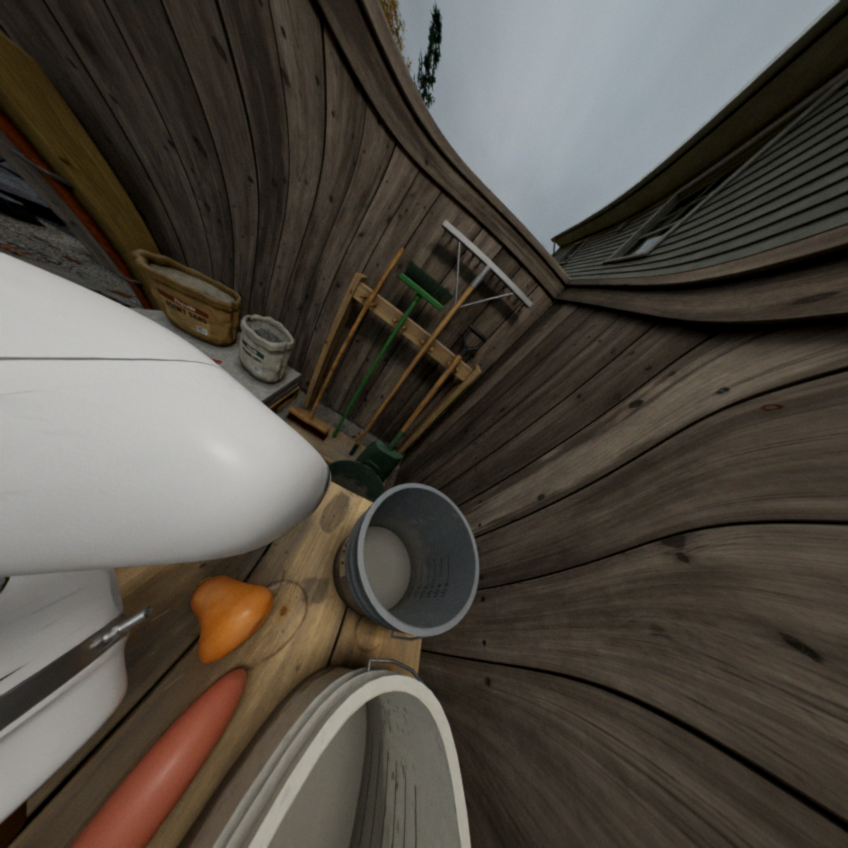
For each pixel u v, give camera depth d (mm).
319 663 269
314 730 150
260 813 133
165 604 229
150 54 670
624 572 243
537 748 220
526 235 815
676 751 172
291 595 300
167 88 691
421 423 1461
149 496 51
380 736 238
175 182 804
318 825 223
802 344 236
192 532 56
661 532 235
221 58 642
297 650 263
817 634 158
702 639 178
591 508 342
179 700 211
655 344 394
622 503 301
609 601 237
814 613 161
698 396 280
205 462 58
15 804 133
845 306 228
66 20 683
